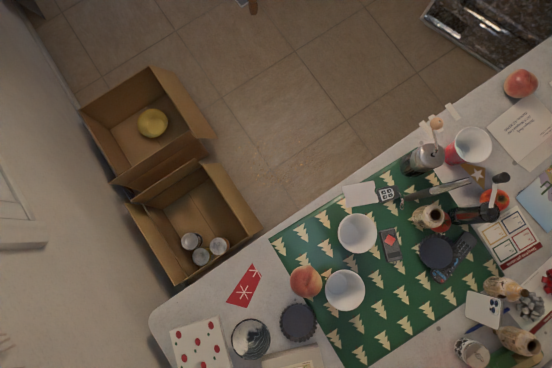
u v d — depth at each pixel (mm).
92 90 1830
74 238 975
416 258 960
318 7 1896
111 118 1711
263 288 951
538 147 1003
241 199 1575
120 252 1200
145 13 1899
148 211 1474
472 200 984
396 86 1820
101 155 1667
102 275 993
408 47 1855
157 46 1867
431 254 951
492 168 998
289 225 977
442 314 936
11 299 635
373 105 1805
